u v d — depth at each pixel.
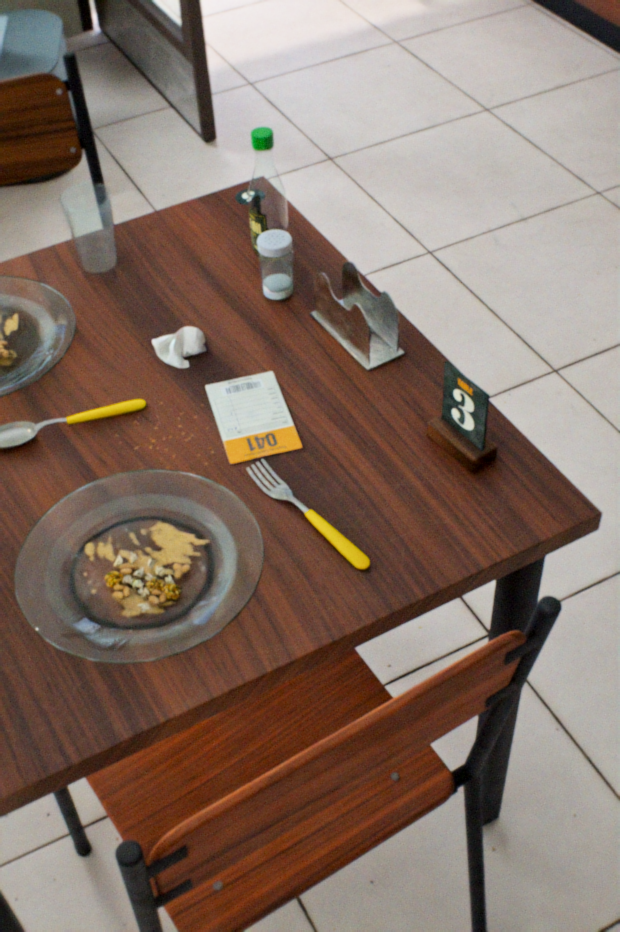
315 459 1.277
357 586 1.149
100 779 1.336
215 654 1.099
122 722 1.051
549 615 1.006
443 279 2.719
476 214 2.904
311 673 1.426
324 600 1.138
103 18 3.653
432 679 0.983
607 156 3.068
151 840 1.279
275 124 3.273
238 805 0.914
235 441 1.301
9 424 1.329
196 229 1.608
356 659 1.437
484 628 2.006
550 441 2.321
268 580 1.160
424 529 1.197
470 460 1.238
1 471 1.288
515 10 3.721
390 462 1.268
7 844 1.763
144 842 1.278
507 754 1.601
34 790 1.018
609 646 1.966
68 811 1.561
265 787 0.921
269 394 1.354
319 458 1.278
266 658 1.093
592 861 1.698
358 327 1.360
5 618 1.142
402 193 2.988
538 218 2.878
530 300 2.647
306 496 1.239
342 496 1.236
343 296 1.459
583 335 2.550
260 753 1.350
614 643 1.970
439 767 1.326
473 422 1.230
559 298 2.647
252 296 1.492
